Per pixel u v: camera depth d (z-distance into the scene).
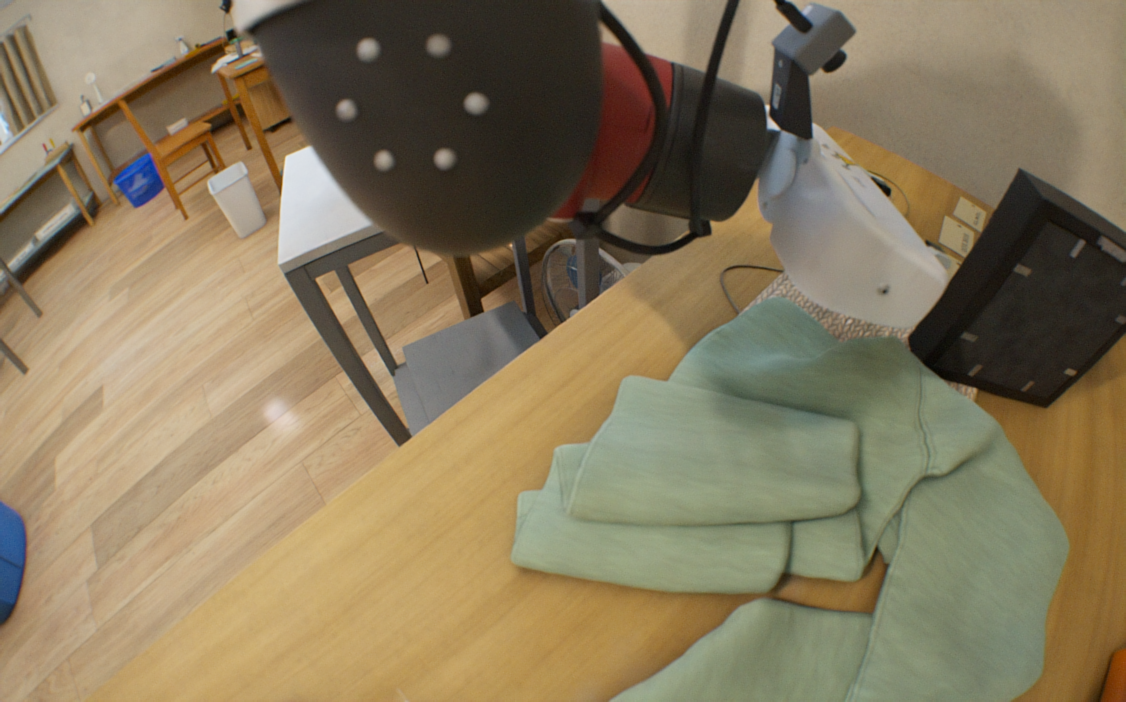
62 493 0.874
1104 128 0.291
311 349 1.308
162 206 2.258
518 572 0.211
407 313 1.394
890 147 0.606
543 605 0.199
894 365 0.235
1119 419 0.220
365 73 0.072
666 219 1.118
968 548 0.183
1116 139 0.281
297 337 1.345
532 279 1.474
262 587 0.195
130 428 1.087
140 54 2.267
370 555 0.214
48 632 0.531
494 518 0.231
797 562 0.190
